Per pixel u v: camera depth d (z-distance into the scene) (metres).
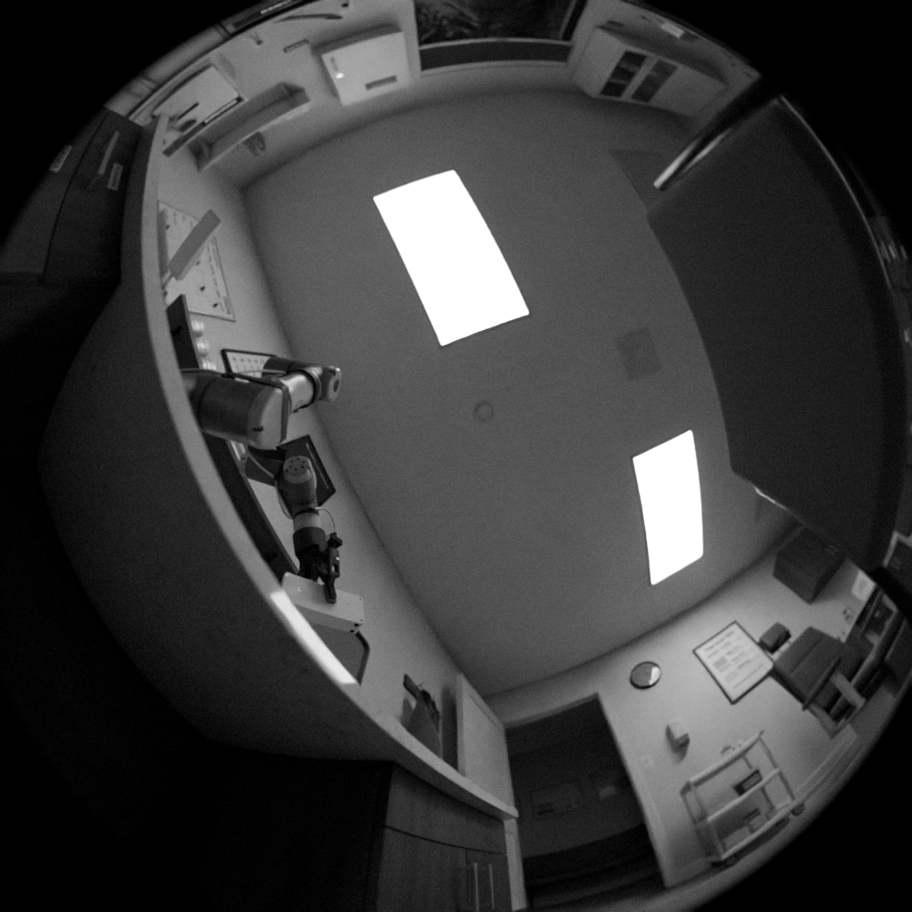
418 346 1.802
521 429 1.930
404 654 1.660
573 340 1.789
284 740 0.324
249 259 1.440
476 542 2.119
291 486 0.607
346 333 1.773
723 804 0.430
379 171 1.466
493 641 2.357
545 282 1.697
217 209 1.081
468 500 2.043
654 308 1.713
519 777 2.595
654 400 1.876
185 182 0.735
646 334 1.754
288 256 1.618
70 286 0.093
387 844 0.180
